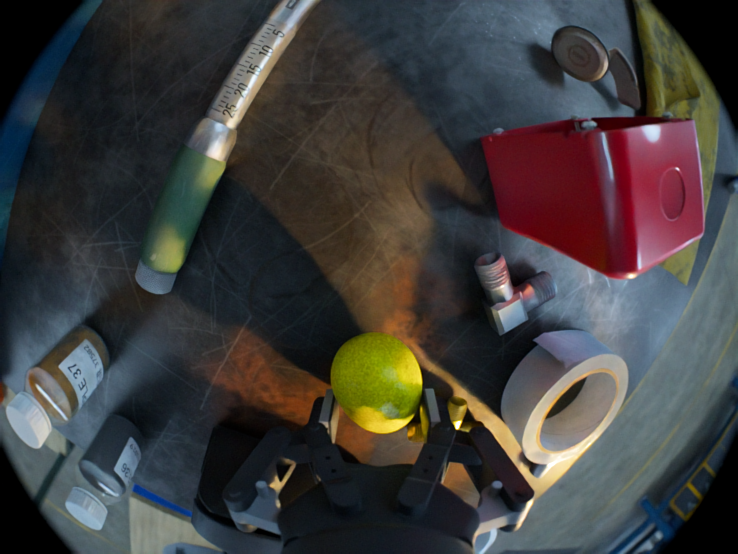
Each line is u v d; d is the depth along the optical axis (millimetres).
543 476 329
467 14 179
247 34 170
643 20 167
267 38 155
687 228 110
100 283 207
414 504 120
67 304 207
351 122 197
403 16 177
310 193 208
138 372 232
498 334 255
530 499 121
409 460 287
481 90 198
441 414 197
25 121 141
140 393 238
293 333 236
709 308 1530
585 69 176
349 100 193
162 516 485
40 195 177
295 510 125
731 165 236
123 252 203
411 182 213
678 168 100
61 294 204
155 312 219
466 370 262
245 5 162
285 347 238
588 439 253
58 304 206
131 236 201
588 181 114
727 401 2137
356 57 184
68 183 180
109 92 166
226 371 239
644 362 297
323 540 90
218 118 166
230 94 163
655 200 104
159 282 187
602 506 2087
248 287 222
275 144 196
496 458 150
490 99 200
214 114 166
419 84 193
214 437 223
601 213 113
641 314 273
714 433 2333
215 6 159
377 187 212
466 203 221
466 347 255
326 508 127
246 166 198
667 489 2473
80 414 239
